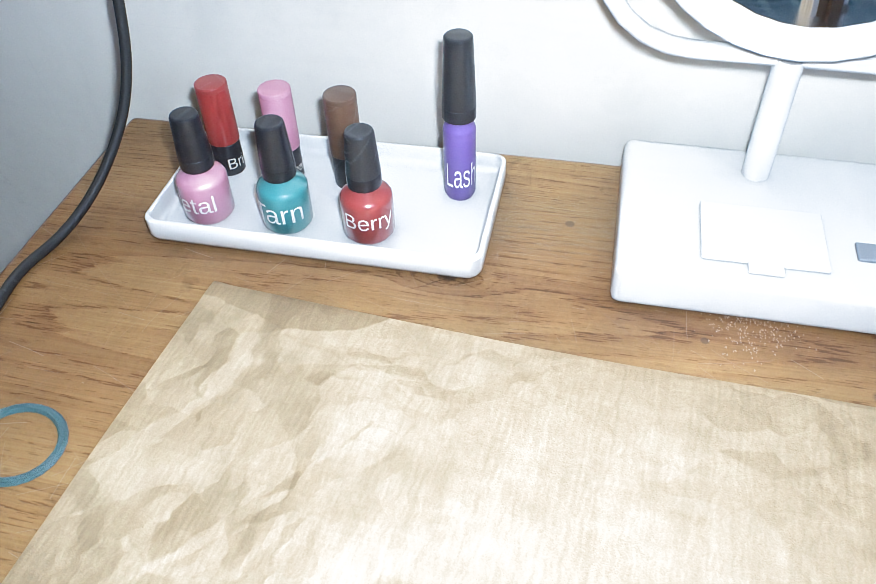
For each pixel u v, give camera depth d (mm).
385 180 502
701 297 410
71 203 501
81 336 421
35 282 451
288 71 539
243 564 325
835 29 376
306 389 388
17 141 639
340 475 352
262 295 436
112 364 406
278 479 352
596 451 357
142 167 526
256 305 431
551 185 500
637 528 330
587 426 366
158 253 465
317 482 350
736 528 329
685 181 458
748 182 455
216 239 460
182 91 569
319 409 378
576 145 532
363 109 548
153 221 462
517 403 377
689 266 408
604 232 468
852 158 496
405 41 505
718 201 444
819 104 476
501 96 518
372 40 509
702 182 457
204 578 322
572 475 349
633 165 470
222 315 427
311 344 410
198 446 368
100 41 553
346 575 319
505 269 448
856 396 379
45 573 326
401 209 481
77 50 563
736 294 403
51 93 596
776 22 380
